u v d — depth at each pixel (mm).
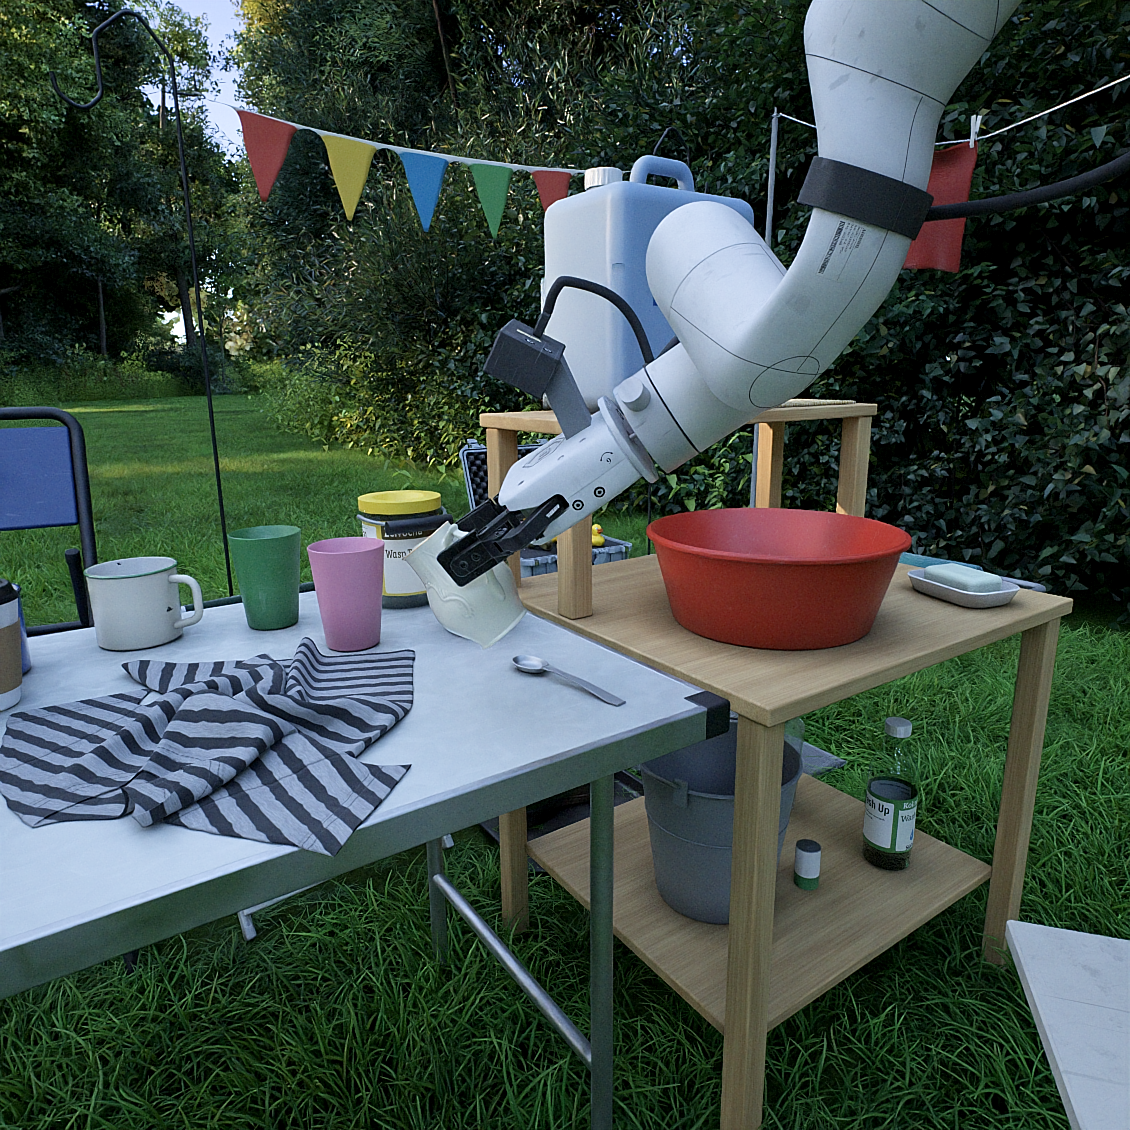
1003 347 2885
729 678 759
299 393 11774
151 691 695
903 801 1076
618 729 609
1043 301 3593
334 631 779
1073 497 2525
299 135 8992
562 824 1501
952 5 345
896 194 379
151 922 421
